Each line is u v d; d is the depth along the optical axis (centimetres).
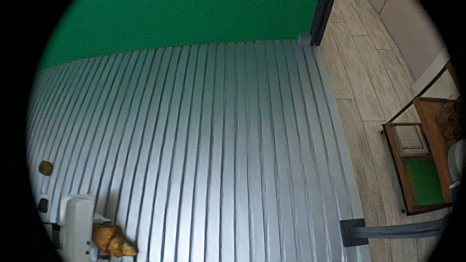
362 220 42.5
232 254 41.9
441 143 86.8
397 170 114.6
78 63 72.7
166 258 41.8
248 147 54.3
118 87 65.1
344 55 171.8
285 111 57.5
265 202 47.7
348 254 40.5
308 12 61.4
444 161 82.6
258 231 43.8
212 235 43.8
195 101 60.5
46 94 67.3
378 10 197.5
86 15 56.6
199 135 56.3
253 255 42.6
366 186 120.4
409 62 161.3
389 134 121.3
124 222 45.4
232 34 69.1
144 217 45.9
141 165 51.9
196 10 60.2
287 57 67.2
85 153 54.2
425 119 90.3
